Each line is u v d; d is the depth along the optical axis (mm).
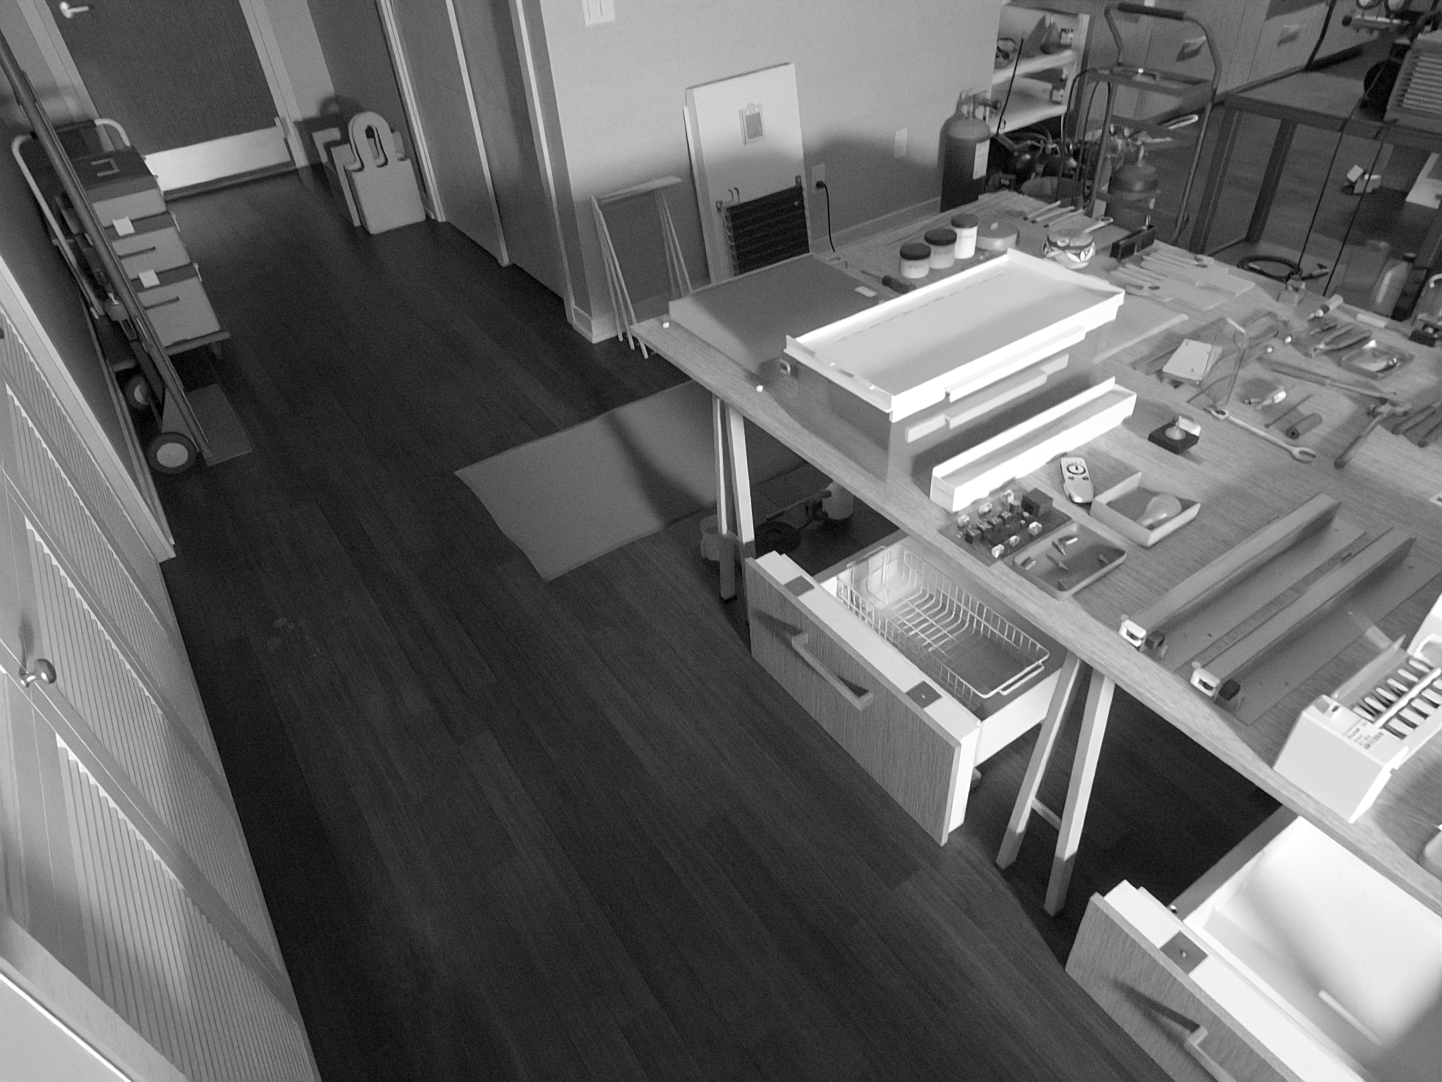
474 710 2318
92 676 1473
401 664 2456
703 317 2013
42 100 4953
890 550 2315
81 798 1135
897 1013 1699
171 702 1988
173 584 2771
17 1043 381
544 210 3833
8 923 672
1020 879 1881
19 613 1233
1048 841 1942
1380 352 1810
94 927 981
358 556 2814
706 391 3410
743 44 3488
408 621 2581
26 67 4851
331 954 1857
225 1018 1283
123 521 2550
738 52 3493
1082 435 1635
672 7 3263
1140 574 1389
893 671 1897
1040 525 1471
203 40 5200
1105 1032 1651
